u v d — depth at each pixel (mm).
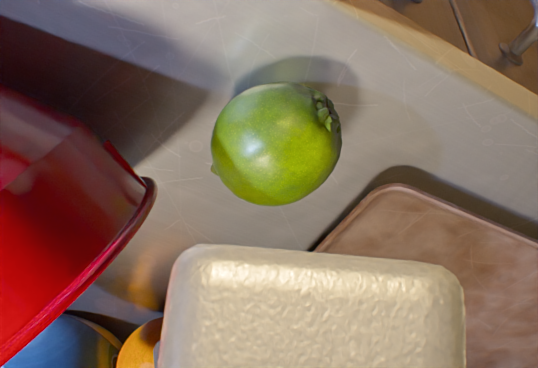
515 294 480
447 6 458
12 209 239
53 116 287
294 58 336
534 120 369
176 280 51
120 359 466
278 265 51
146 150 380
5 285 231
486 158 388
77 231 254
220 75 343
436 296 50
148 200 292
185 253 52
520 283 471
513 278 466
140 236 435
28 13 316
